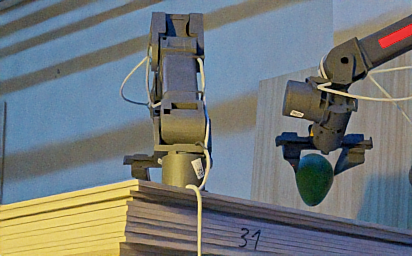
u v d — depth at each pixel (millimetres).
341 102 1935
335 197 4282
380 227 1641
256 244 1465
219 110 5226
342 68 1931
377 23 4412
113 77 5829
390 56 1963
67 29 6189
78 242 1374
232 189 5079
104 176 5745
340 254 1579
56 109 6136
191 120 1624
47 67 6263
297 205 4410
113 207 1343
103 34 5951
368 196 4169
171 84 1726
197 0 5465
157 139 1610
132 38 5772
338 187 4285
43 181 6110
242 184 5040
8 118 6453
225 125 5181
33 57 6377
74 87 6054
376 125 4235
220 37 5304
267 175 4572
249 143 5052
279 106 4631
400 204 4055
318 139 1985
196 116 1629
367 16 4454
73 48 6120
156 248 1358
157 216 1353
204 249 1399
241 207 1451
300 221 1529
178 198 1383
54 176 6047
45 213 1455
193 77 1753
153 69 1869
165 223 1361
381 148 4188
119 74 5798
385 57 1955
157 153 1617
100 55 5939
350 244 1596
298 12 4973
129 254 1324
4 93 6525
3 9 6684
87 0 6103
